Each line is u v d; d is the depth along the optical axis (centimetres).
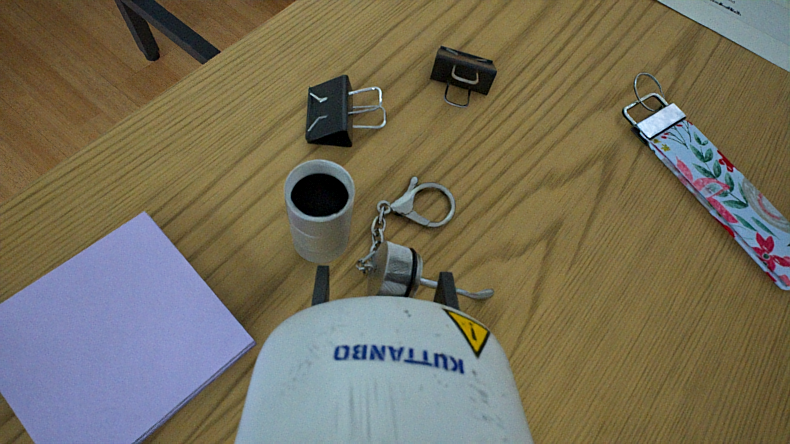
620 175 22.3
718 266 21.0
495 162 21.6
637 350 18.7
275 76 21.8
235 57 21.9
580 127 23.2
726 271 20.9
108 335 15.3
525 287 19.1
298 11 23.7
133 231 16.9
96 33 110.6
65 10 112.1
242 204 18.8
